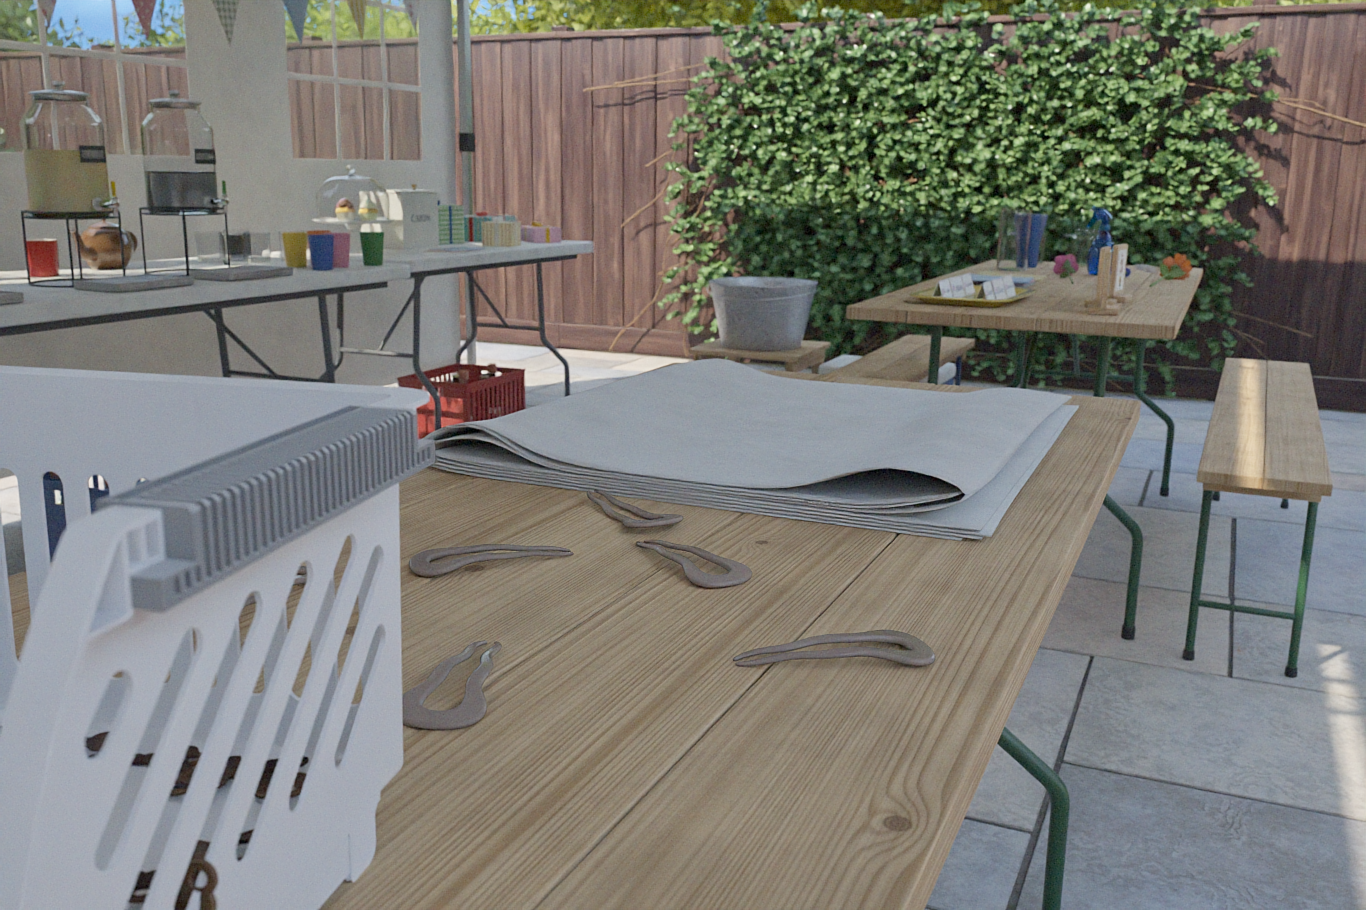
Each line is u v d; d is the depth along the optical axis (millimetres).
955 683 731
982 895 1832
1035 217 3965
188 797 397
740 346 4697
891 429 1352
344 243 3637
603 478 1145
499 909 502
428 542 991
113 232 3448
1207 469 2532
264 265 3698
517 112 7160
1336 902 1826
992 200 6038
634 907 505
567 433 1261
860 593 885
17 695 316
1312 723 2425
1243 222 5725
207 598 397
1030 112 5862
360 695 703
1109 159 5726
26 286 2979
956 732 667
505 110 7200
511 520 1056
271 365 4661
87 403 564
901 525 1032
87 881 349
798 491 1090
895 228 6277
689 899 511
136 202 4021
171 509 348
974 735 664
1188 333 5920
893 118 6122
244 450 422
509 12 43331
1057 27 5784
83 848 347
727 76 6519
